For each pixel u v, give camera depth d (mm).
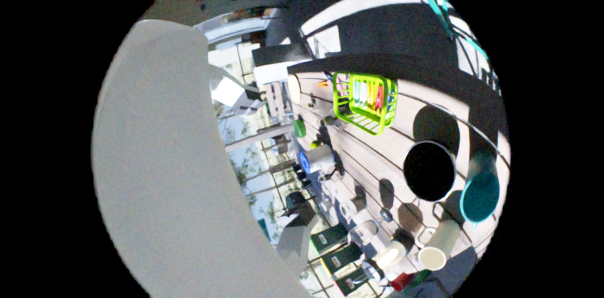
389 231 348
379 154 342
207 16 1142
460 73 59
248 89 80
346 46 1003
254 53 1512
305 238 61
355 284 1451
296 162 5502
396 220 311
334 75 301
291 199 3398
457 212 104
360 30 741
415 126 204
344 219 2546
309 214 74
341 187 647
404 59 161
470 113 68
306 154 599
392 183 313
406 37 435
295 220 70
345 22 812
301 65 592
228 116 11592
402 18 344
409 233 254
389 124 266
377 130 321
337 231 2590
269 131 1491
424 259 120
